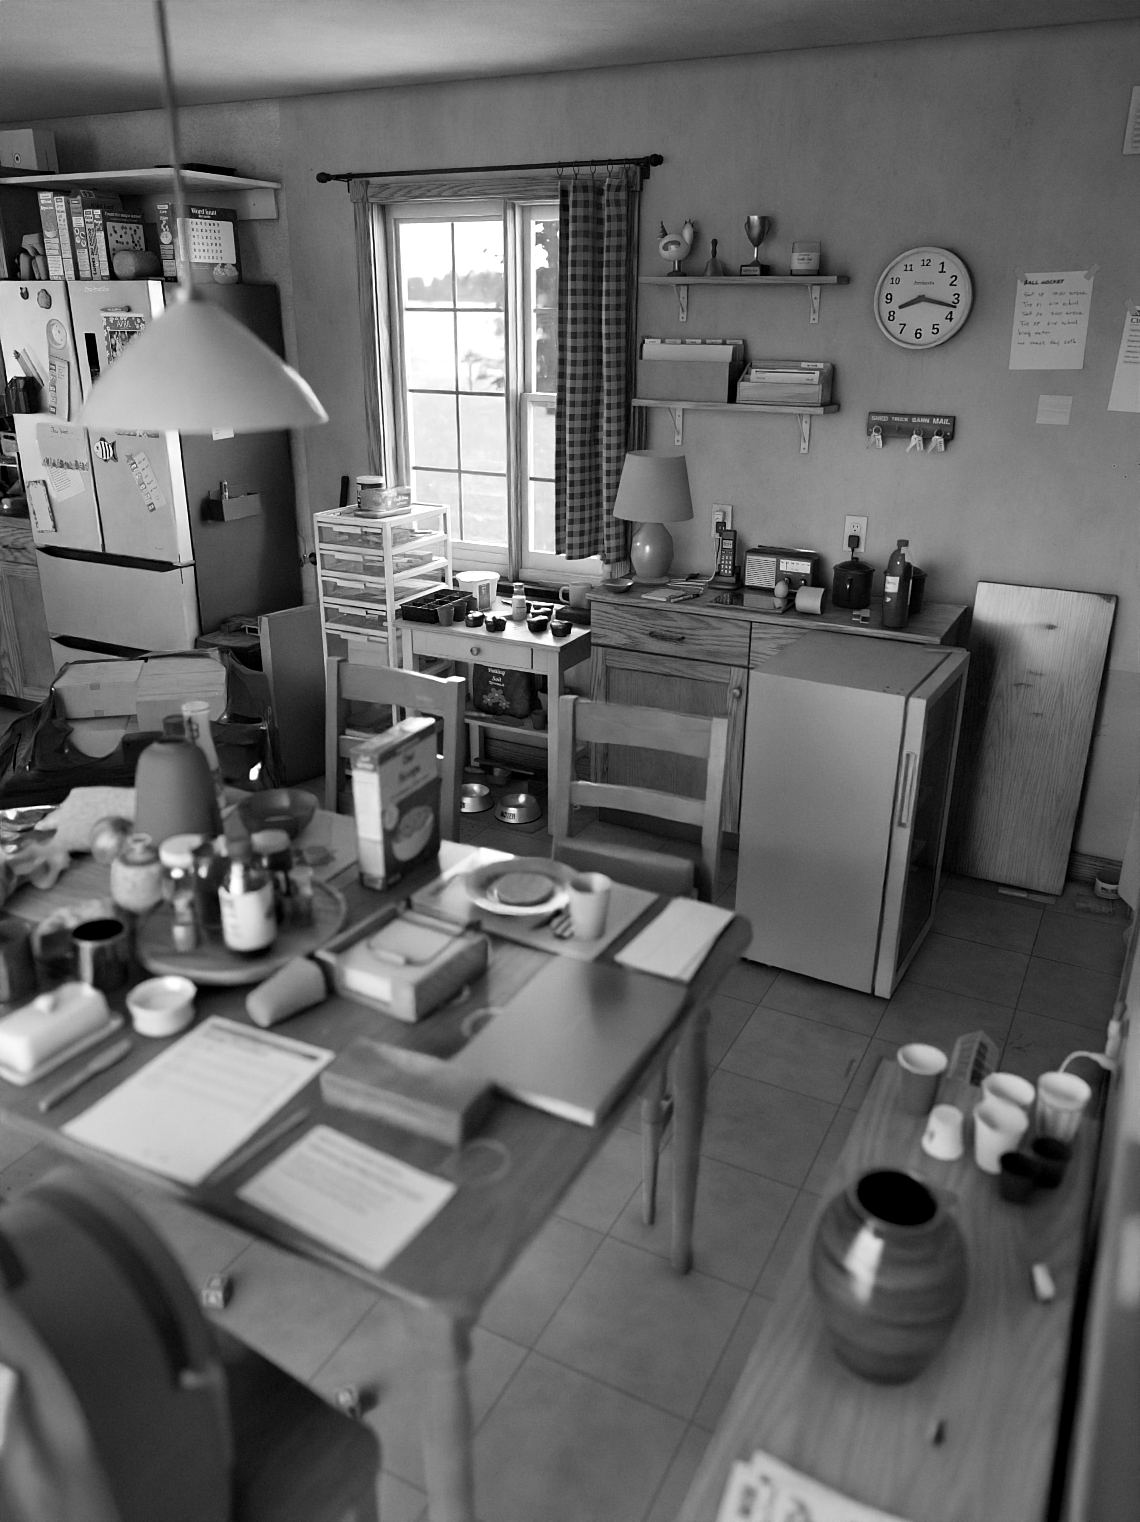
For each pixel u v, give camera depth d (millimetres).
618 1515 1756
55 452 4329
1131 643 3437
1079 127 3090
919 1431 1399
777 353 3648
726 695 3652
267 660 4209
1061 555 3450
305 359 4494
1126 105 3027
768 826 3068
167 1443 1136
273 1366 1478
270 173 4301
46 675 4919
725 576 3810
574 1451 1854
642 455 3837
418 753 2074
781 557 3704
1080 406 3300
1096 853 3683
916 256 3344
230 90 4045
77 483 4329
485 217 4056
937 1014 3012
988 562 3553
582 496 4000
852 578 3520
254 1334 2060
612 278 3684
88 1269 1108
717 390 3615
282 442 4584
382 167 4080
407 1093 1444
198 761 2034
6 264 4257
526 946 1877
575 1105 1470
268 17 3015
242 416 1456
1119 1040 2174
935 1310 1370
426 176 4013
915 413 3514
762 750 3007
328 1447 1374
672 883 2366
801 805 2999
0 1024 1567
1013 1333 1534
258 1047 1616
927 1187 1448
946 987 3132
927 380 3468
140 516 4231
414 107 3952
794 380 3543
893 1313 1366
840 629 3385
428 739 2099
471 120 3873
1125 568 3380
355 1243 1279
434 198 4009
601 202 3741
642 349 3850
